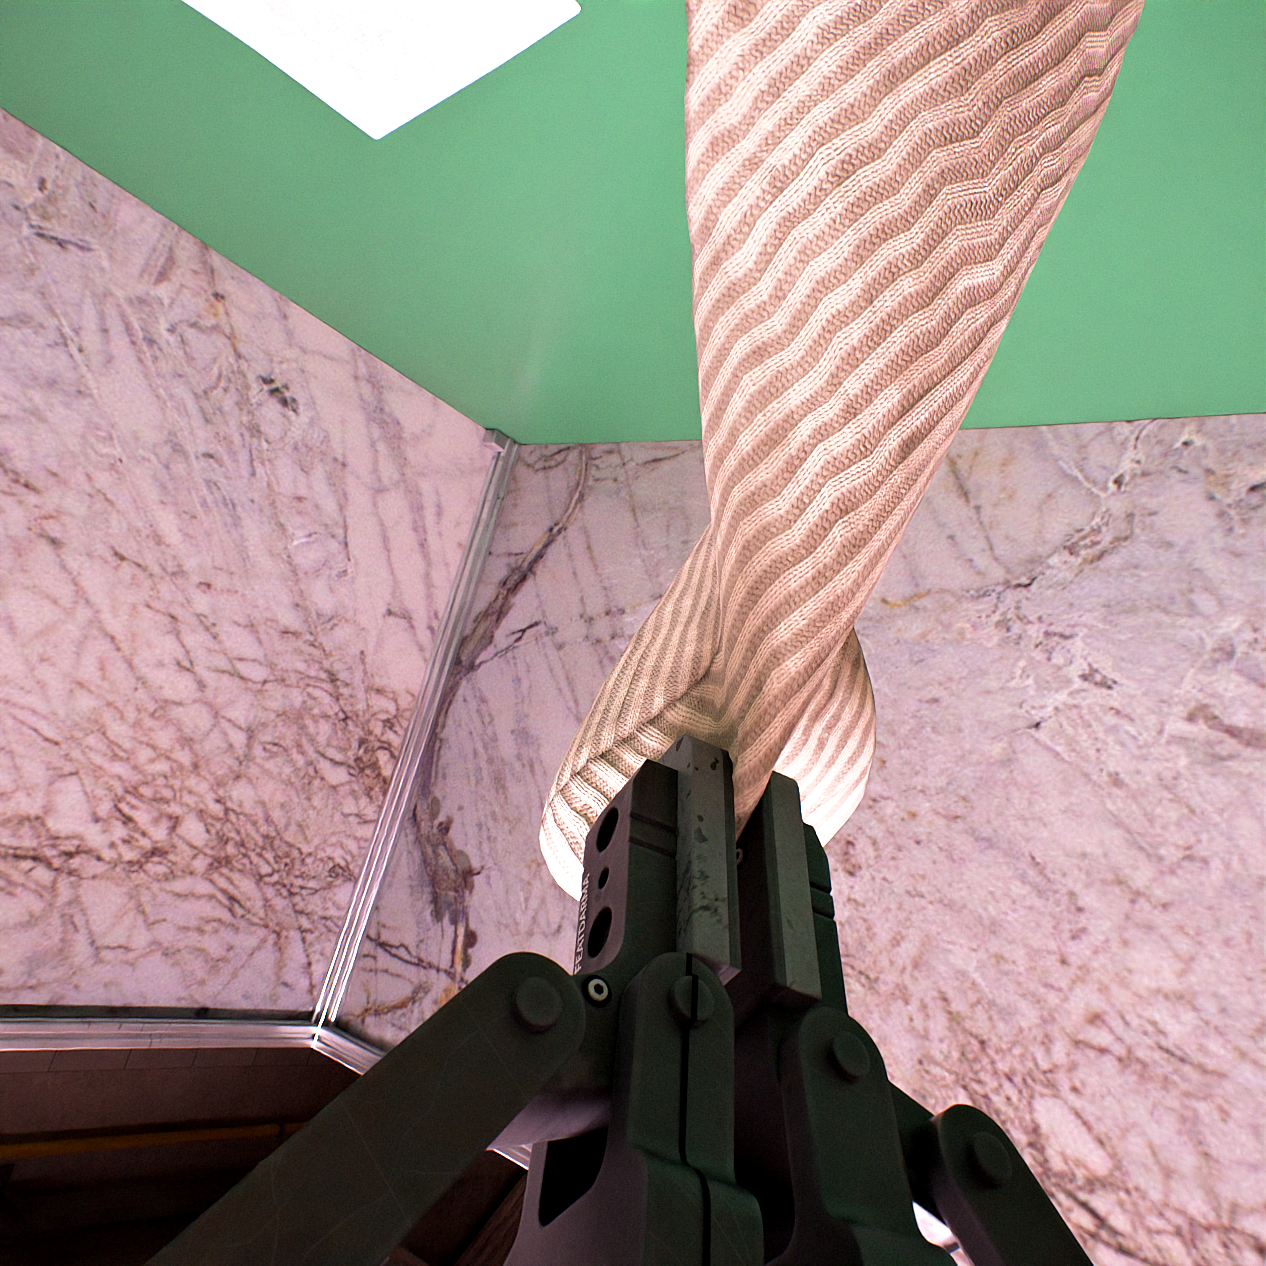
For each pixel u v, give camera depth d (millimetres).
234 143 788
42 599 889
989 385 816
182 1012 1017
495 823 1075
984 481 871
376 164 757
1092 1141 698
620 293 828
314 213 849
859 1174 118
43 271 871
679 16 553
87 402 900
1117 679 766
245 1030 1044
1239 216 590
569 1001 113
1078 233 630
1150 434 806
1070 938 735
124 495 927
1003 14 153
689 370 922
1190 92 522
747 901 144
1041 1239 126
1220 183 571
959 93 149
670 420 1038
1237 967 680
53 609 896
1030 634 811
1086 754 763
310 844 1095
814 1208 114
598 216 737
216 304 971
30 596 883
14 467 867
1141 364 742
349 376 1074
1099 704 768
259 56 685
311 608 1066
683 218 712
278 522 1031
